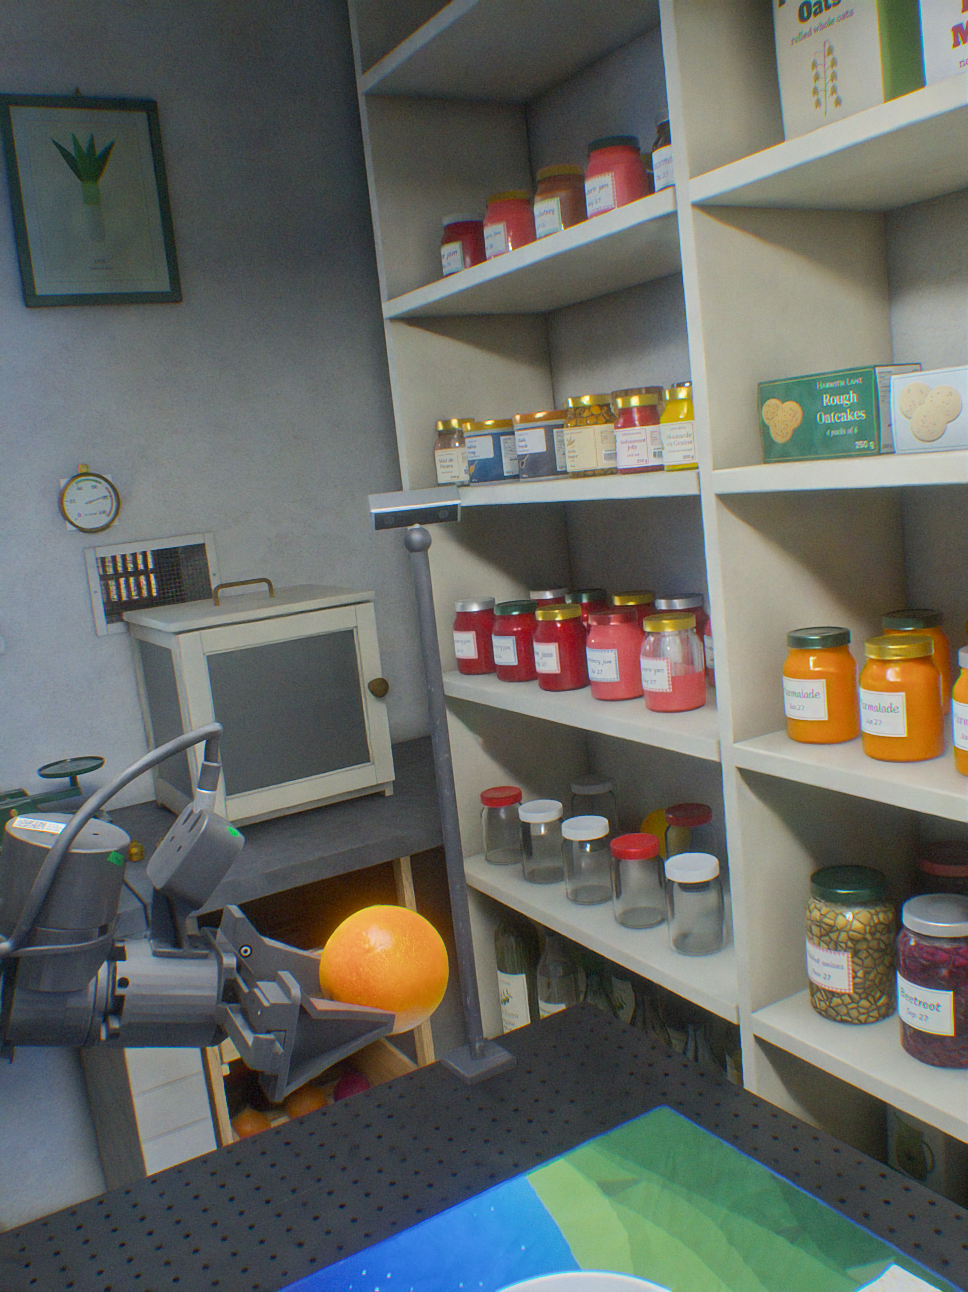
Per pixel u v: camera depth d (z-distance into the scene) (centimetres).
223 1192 104.5
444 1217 97.6
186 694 178.3
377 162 164.4
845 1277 85.0
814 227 118.0
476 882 173.1
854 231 121.0
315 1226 98.3
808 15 104.3
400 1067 196.9
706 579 159.0
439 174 169.5
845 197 112.8
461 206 171.8
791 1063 126.2
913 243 120.7
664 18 108.1
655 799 177.9
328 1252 94.6
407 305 161.2
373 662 193.8
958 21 90.9
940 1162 125.3
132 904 158.4
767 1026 119.9
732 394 114.0
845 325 121.3
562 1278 73.7
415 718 240.0
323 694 190.5
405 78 158.0
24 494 197.6
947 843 125.5
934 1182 126.5
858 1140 133.2
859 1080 109.2
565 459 149.0
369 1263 92.7
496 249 152.7
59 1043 57.7
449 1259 92.2
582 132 165.3
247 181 212.9
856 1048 112.5
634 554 172.0
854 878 118.3
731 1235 91.3
